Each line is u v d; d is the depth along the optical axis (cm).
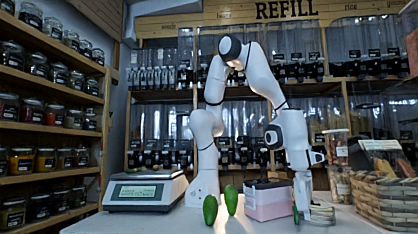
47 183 146.1
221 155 193.7
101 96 185.4
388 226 57.8
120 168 240.2
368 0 246.6
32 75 120.0
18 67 115.6
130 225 67.5
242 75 203.5
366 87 235.7
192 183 93.0
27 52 142.0
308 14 249.3
